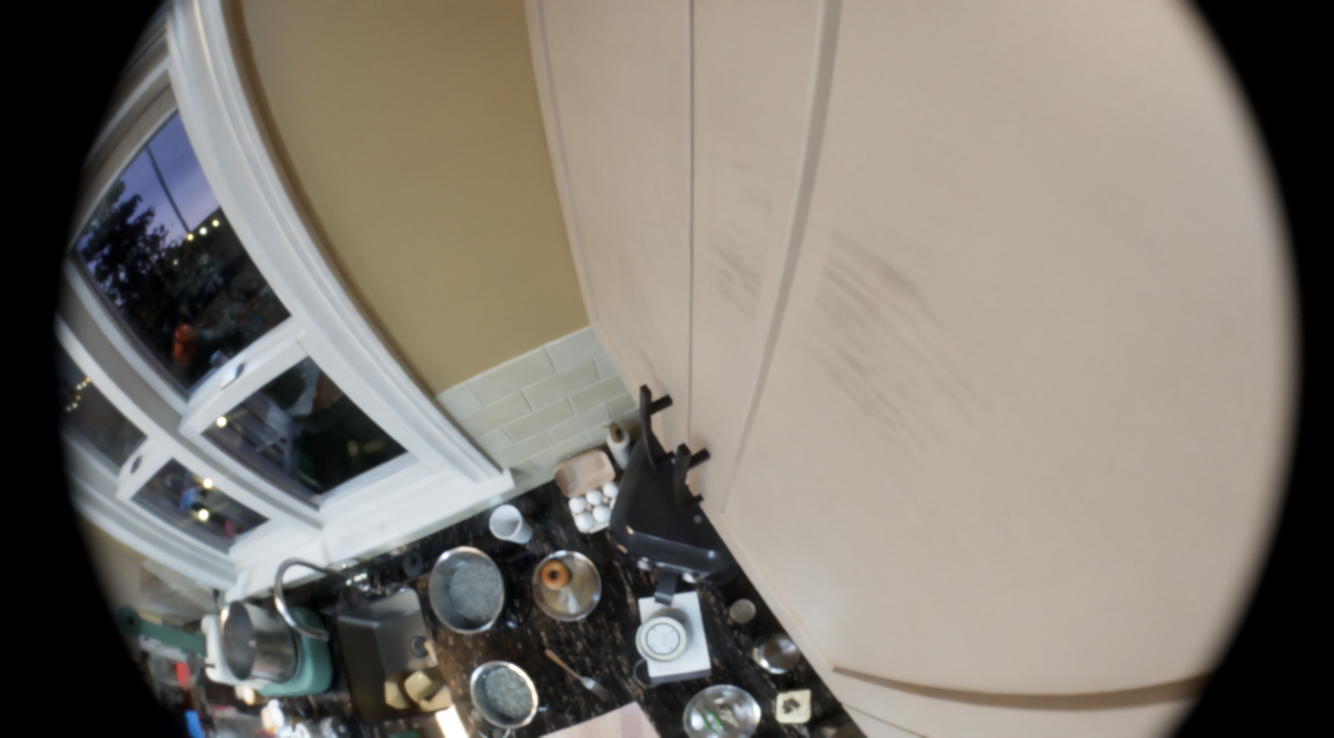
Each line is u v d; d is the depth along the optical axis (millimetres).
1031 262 55
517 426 731
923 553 119
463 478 752
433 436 602
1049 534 62
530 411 723
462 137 336
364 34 185
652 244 232
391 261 379
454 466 688
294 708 325
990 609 86
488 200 410
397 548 780
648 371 424
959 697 100
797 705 532
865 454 137
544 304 575
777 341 166
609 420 903
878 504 139
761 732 524
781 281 135
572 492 900
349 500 635
